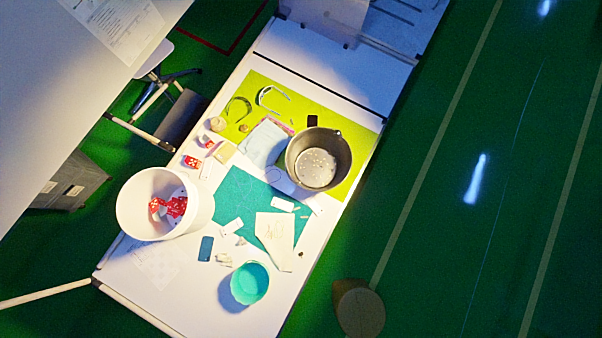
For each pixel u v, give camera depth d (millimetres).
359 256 2228
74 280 2148
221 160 1411
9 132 635
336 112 1506
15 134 648
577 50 2763
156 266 1290
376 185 2379
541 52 2750
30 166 719
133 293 1261
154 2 814
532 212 2341
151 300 1255
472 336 2094
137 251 1304
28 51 591
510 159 2459
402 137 2495
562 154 2479
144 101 2437
